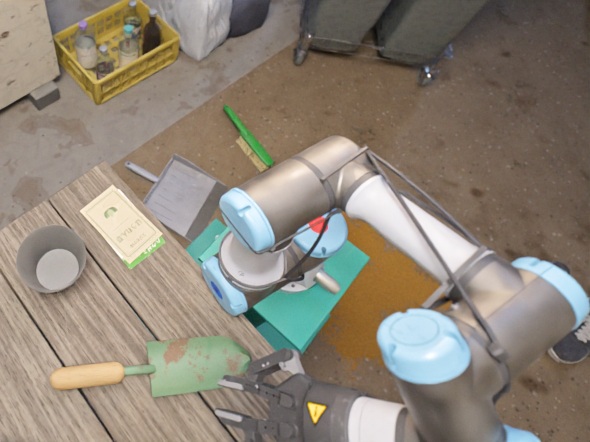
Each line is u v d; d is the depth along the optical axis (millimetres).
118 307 800
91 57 1969
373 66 2081
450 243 483
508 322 413
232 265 693
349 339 1466
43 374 744
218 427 706
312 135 1884
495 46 2148
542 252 1625
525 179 1779
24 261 786
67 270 830
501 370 397
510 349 402
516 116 1937
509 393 1393
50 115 1933
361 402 484
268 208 541
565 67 2081
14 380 740
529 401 1382
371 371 1424
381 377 1415
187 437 699
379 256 1612
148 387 735
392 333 419
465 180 1776
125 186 924
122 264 840
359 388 1399
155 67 2024
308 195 553
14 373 745
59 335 776
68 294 811
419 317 424
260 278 681
